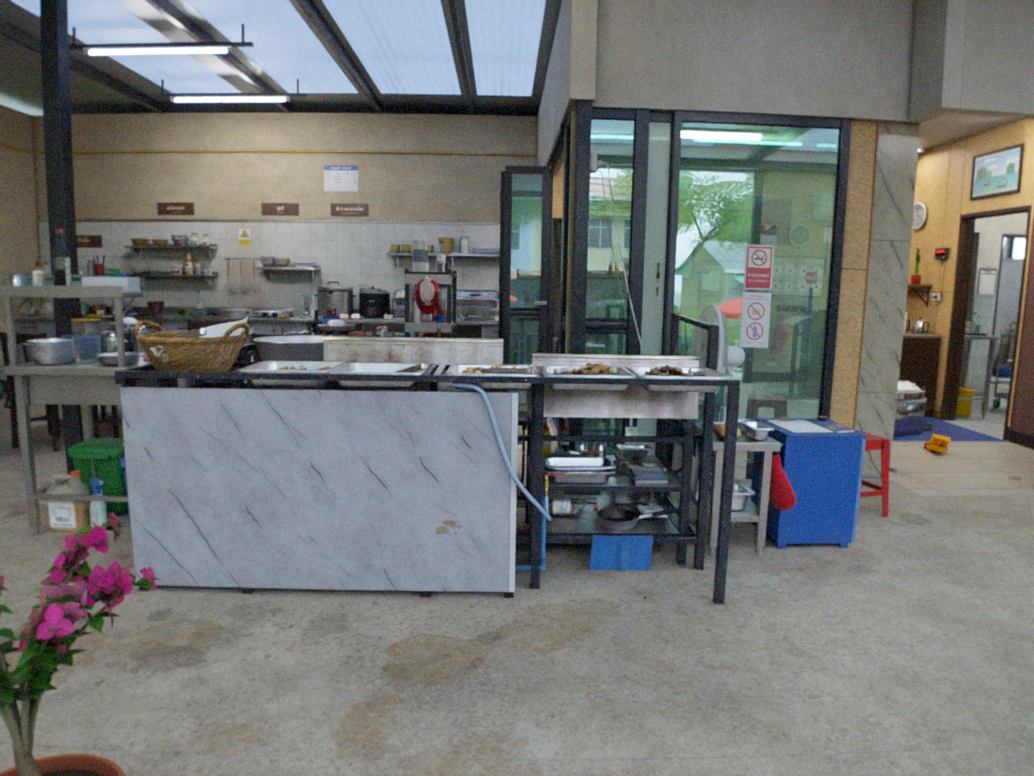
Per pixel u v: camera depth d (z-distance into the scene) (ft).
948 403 21.926
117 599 4.099
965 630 8.139
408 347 9.598
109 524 4.476
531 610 8.660
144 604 8.499
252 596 8.843
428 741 6.079
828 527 10.756
